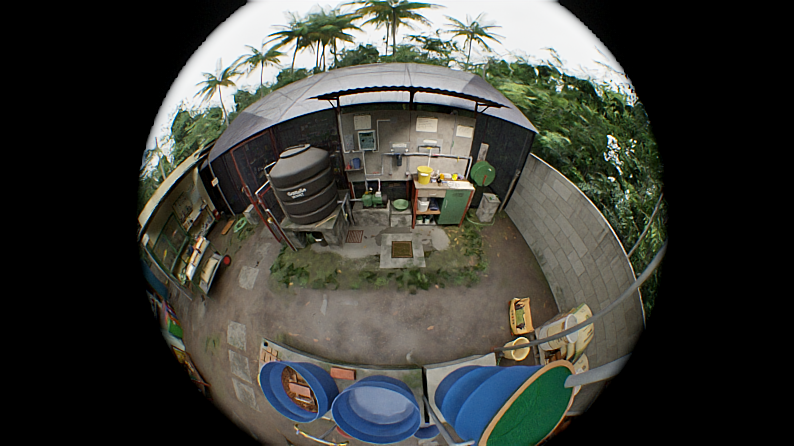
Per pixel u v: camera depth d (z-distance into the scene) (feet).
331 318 4.690
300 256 6.738
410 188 8.912
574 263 3.756
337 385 2.170
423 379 3.105
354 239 7.821
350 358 3.598
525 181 7.615
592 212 2.835
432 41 19.863
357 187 9.009
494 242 7.752
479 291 5.653
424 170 6.900
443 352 3.871
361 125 5.920
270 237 7.496
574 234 3.974
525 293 5.216
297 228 5.900
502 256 6.991
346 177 8.200
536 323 3.928
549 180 5.565
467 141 6.551
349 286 5.833
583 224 3.411
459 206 7.515
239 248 6.411
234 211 8.927
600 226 2.336
